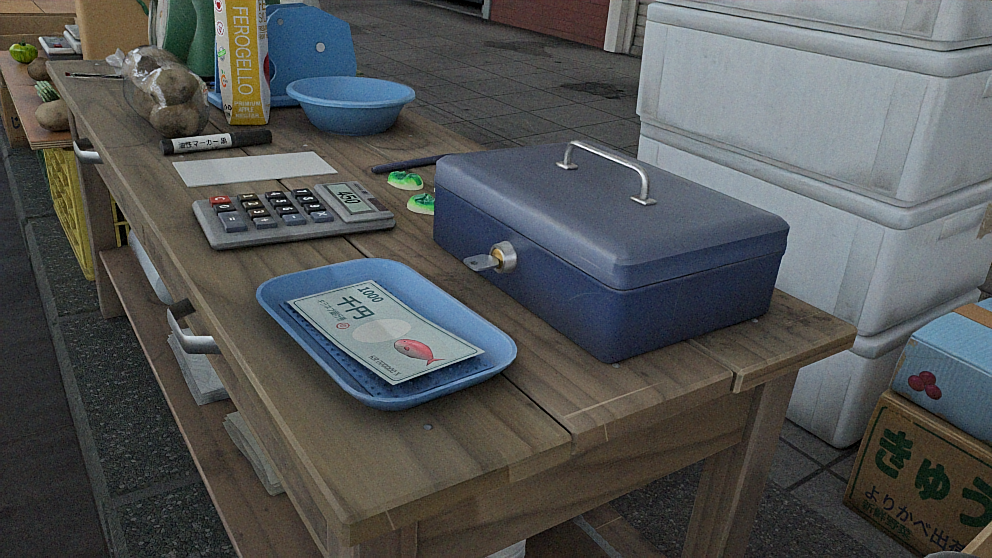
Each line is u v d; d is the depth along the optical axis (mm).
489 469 434
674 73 1374
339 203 748
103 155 912
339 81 1143
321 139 1024
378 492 407
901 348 1243
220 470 922
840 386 1246
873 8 1054
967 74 1026
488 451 446
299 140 1011
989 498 972
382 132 1082
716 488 719
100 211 1433
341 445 440
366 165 934
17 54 2108
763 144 1255
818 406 1293
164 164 877
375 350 521
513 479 450
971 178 1164
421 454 438
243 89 1029
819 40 1129
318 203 745
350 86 1148
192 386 1075
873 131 1095
